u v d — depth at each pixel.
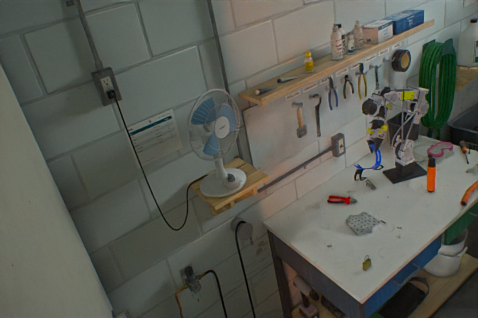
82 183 1.433
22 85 1.238
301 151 2.045
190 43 1.526
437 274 2.312
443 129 2.825
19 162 0.946
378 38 1.911
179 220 1.722
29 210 0.884
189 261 1.815
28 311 0.662
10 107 1.056
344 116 2.141
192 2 1.486
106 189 1.490
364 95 2.191
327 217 1.928
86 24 1.278
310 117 1.992
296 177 2.080
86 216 1.474
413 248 1.629
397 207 1.881
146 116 1.502
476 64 2.521
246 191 1.554
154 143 1.548
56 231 1.072
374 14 2.084
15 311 0.608
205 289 1.921
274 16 1.720
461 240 2.308
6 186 0.783
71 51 1.292
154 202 1.625
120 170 1.502
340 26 1.842
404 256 1.601
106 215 1.519
